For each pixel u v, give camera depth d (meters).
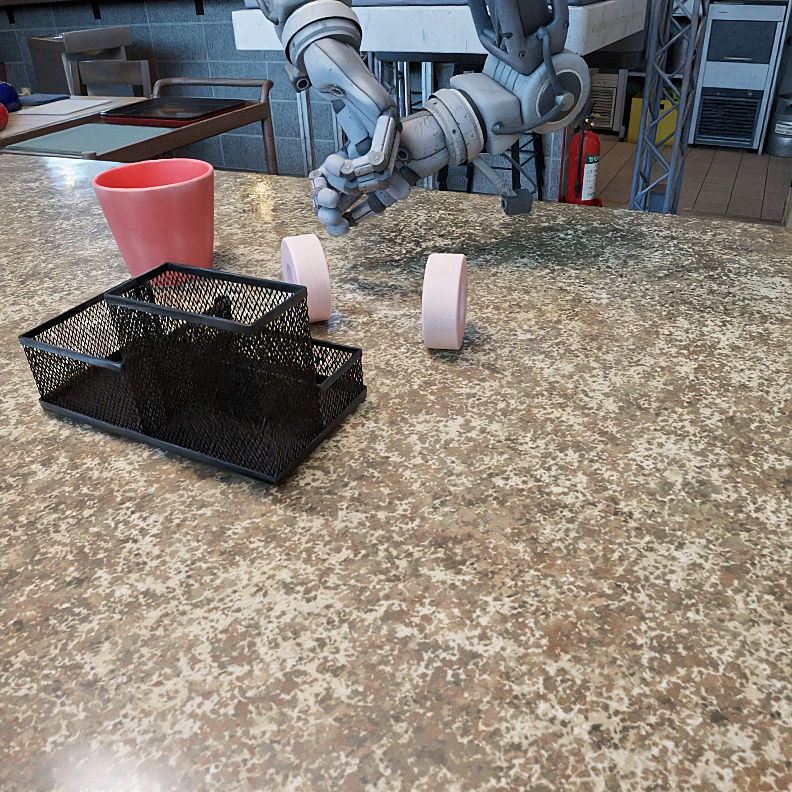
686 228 0.723
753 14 3.699
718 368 0.483
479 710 0.272
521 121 0.591
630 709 0.269
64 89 3.443
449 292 0.476
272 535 0.361
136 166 0.658
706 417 0.434
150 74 2.261
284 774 0.253
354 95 0.537
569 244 0.694
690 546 0.342
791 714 0.263
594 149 3.005
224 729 0.269
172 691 0.284
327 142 3.799
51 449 0.433
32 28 4.332
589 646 0.295
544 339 0.529
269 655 0.298
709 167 3.831
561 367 0.493
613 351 0.509
